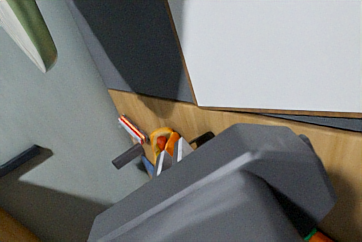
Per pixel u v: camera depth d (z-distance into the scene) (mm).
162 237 77
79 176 662
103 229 110
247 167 71
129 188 779
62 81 530
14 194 591
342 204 217
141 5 277
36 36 181
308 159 69
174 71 304
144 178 792
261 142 73
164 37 279
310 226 87
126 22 325
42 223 671
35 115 533
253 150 69
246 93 224
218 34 209
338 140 183
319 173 71
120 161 619
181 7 224
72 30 495
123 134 673
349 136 175
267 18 167
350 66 144
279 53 175
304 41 157
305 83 173
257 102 220
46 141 572
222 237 59
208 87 263
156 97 400
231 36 199
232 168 73
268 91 203
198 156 89
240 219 59
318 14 141
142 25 300
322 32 145
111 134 653
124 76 445
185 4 218
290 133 80
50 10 461
